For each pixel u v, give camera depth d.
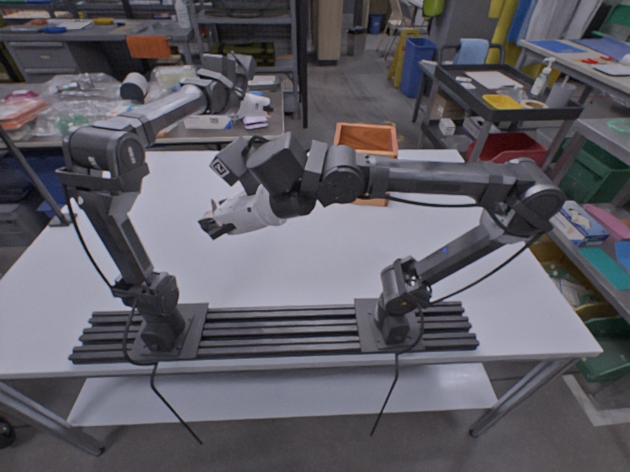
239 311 0.744
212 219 0.556
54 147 1.398
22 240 1.873
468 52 1.850
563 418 1.280
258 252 0.921
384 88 4.054
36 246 0.922
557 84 1.435
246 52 2.870
